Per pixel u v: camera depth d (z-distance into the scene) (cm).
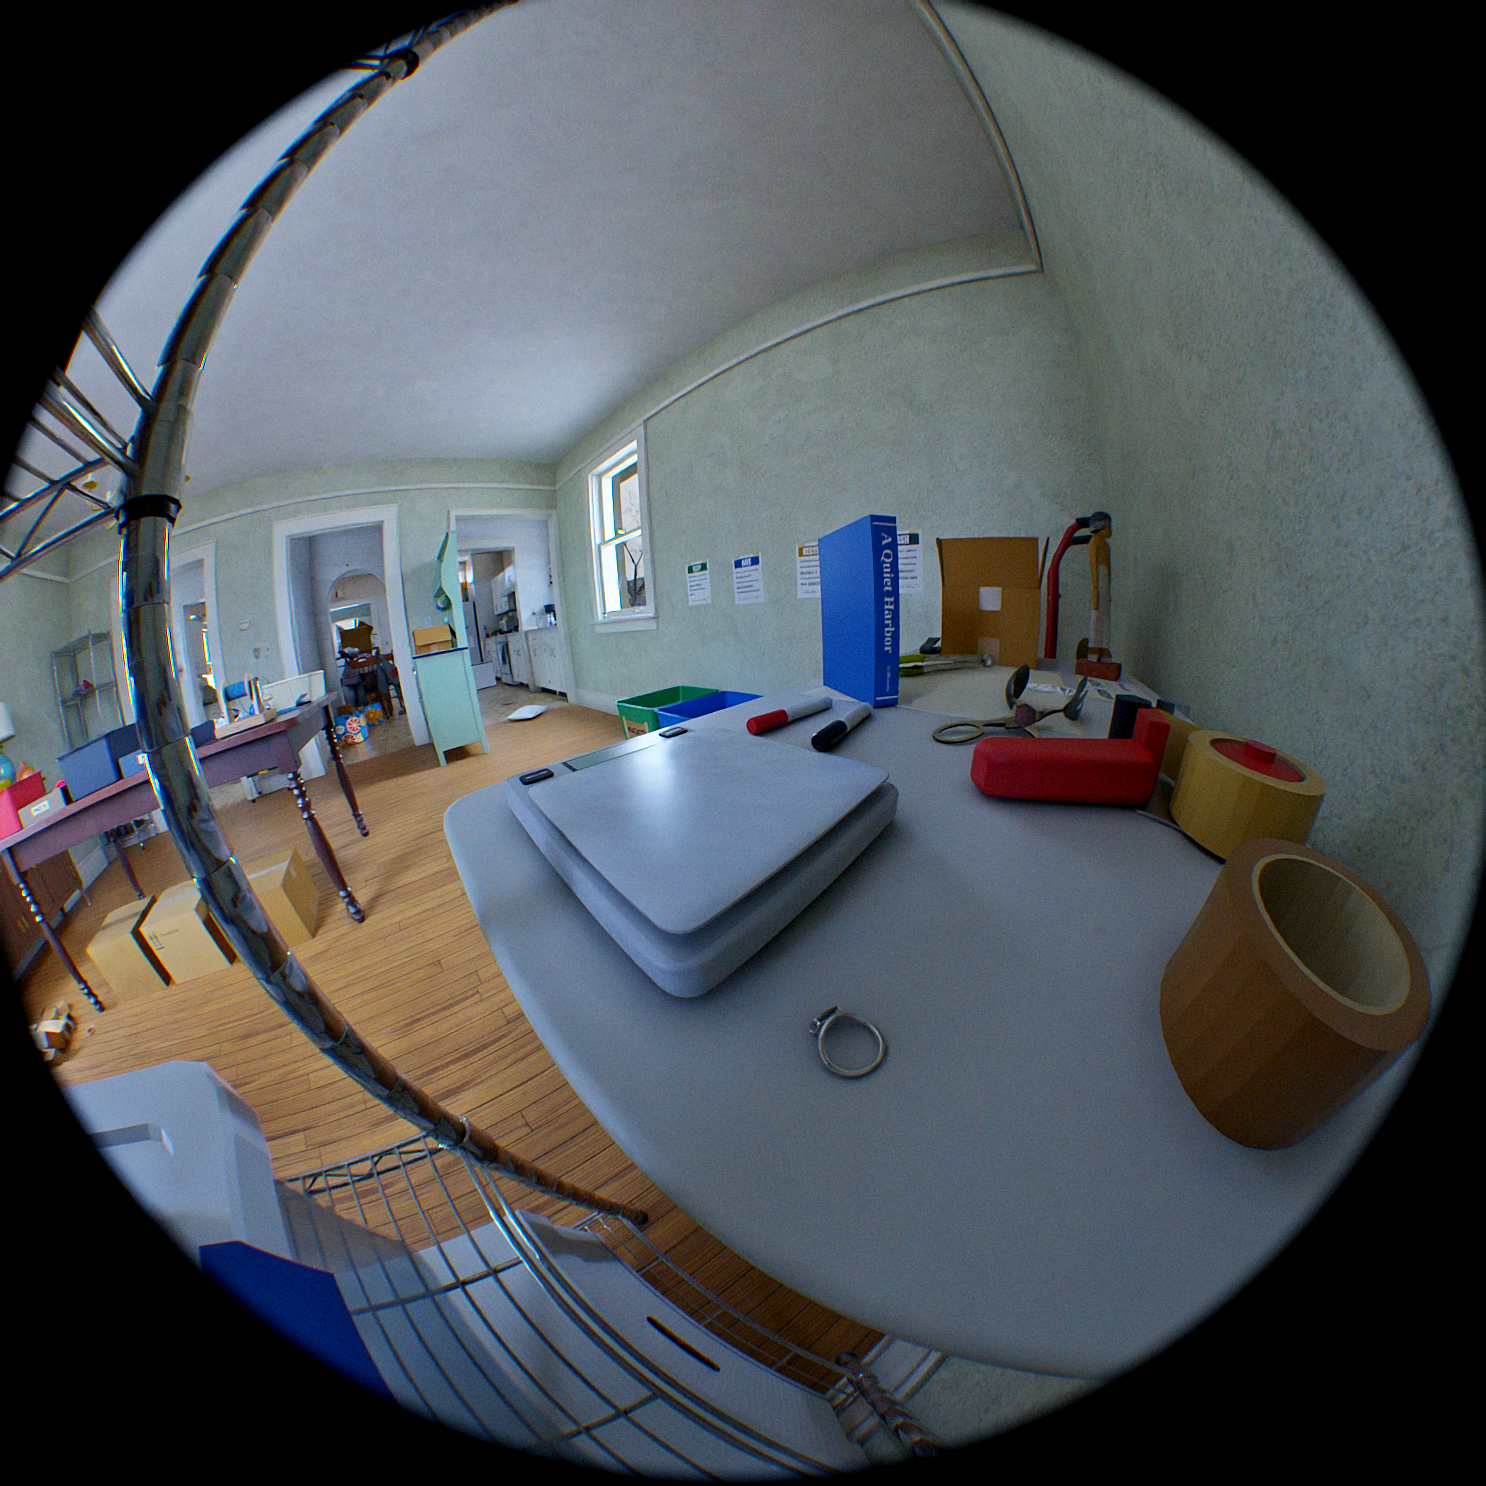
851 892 15.2
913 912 13.5
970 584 70.6
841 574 46.4
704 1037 9.2
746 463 185.6
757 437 175.7
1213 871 9.3
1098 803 18.1
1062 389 77.5
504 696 502.2
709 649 244.0
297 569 212.3
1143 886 10.8
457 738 243.0
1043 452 93.9
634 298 124.4
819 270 107.0
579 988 10.9
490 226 50.2
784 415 161.0
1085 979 8.1
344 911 89.3
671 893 11.4
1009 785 19.6
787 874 13.5
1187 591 34.3
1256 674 17.0
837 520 162.3
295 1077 27.6
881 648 41.4
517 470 306.8
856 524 40.2
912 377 114.6
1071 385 74.2
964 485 119.7
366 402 129.4
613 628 316.7
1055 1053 6.2
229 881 5.7
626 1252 21.2
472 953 85.5
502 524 427.2
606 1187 33.2
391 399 140.5
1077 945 9.6
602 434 266.9
